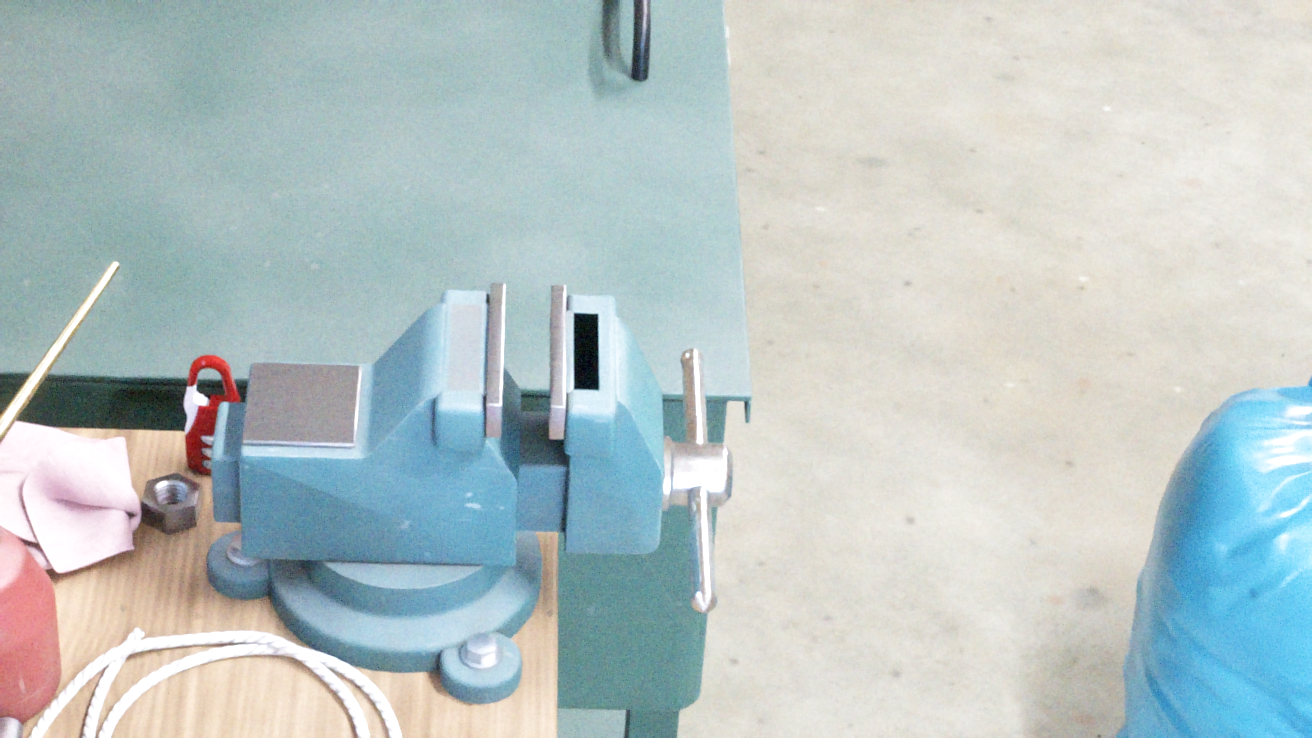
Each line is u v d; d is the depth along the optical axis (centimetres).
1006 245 345.0
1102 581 301.5
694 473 160.4
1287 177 359.2
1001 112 366.2
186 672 159.5
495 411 152.5
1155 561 257.4
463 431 153.2
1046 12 384.7
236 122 199.6
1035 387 325.1
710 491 160.7
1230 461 247.6
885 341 329.7
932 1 385.1
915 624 295.1
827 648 291.7
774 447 314.6
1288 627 244.5
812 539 303.8
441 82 204.7
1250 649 247.0
